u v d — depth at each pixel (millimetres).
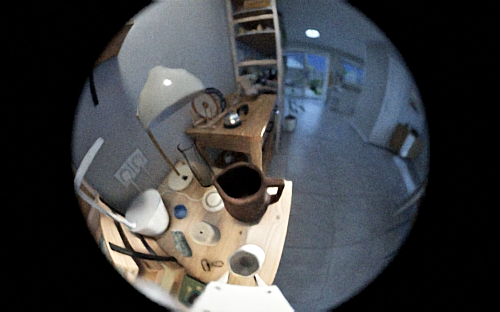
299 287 314
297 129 2042
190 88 123
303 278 382
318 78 5689
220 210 329
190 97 212
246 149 547
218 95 551
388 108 818
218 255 210
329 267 383
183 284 98
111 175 168
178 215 272
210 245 226
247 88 847
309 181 1152
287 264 531
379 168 990
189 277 126
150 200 245
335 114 2650
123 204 202
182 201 353
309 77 5908
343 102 2578
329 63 2423
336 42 1327
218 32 526
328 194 973
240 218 233
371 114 1269
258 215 239
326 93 3129
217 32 516
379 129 1197
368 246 328
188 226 277
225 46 693
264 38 786
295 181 1183
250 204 189
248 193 357
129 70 152
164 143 445
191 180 418
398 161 880
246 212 211
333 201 895
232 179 276
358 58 1605
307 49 2382
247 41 880
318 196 986
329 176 1149
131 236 109
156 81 90
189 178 418
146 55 187
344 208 792
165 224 239
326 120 2322
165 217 250
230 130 492
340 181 1057
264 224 284
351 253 389
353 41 791
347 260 351
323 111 2808
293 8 519
